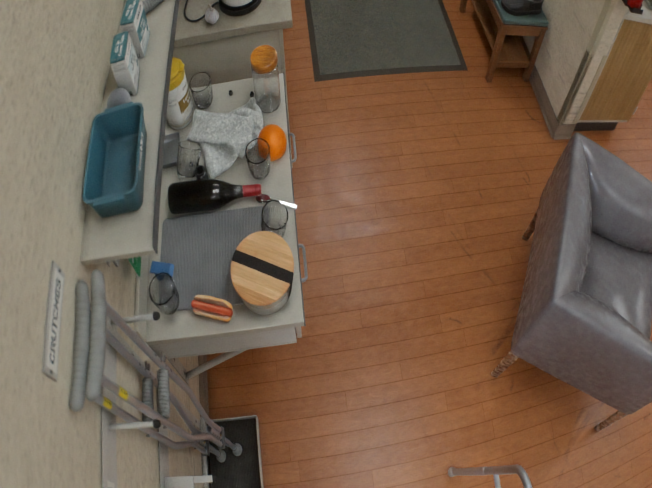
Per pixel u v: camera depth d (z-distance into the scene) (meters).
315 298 2.238
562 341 1.563
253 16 1.698
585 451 1.926
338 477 1.919
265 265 1.276
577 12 2.161
